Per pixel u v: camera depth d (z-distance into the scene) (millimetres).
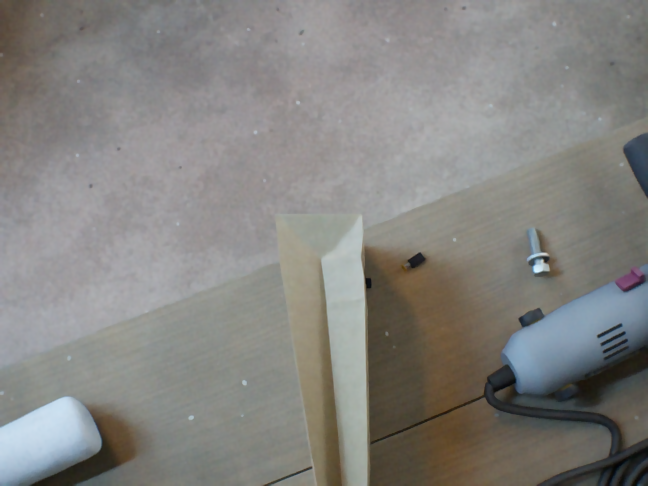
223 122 1824
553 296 854
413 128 1831
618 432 820
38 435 765
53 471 777
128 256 1765
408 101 1842
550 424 830
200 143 1814
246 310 845
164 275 1759
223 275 1762
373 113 1835
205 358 835
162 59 1849
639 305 791
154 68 1844
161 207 1786
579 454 825
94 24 1861
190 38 1859
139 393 827
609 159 883
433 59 1862
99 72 1840
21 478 767
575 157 883
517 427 829
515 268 859
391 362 839
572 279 858
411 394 833
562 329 791
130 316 1742
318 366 730
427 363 839
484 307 851
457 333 845
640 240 868
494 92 1851
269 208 1791
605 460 808
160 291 1753
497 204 871
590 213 872
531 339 793
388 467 819
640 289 797
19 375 828
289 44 1861
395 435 826
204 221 1783
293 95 1839
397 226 865
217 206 1789
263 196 1795
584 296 816
